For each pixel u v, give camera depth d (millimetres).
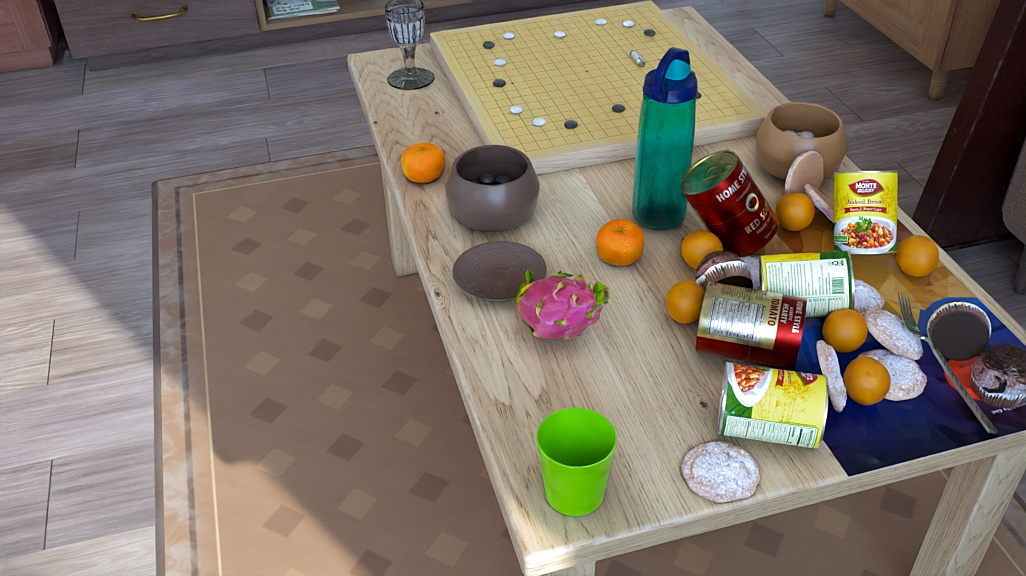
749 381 1003
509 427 1060
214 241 2083
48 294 1964
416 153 1400
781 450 1029
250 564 1462
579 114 1511
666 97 1195
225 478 1589
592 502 955
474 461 1609
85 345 1847
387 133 1536
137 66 2724
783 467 1011
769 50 2732
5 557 1483
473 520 1518
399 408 1702
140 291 1967
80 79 2671
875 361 1056
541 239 1318
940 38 2356
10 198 2232
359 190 2221
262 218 2144
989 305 1200
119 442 1659
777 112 1432
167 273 2002
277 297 1937
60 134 2447
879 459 1016
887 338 1106
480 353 1150
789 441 1005
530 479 1005
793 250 1290
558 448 986
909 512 1514
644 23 1755
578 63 1640
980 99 1732
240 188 2236
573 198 1390
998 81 1707
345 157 2330
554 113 1514
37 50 2698
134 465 1619
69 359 1818
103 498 1568
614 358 1140
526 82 1592
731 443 1027
